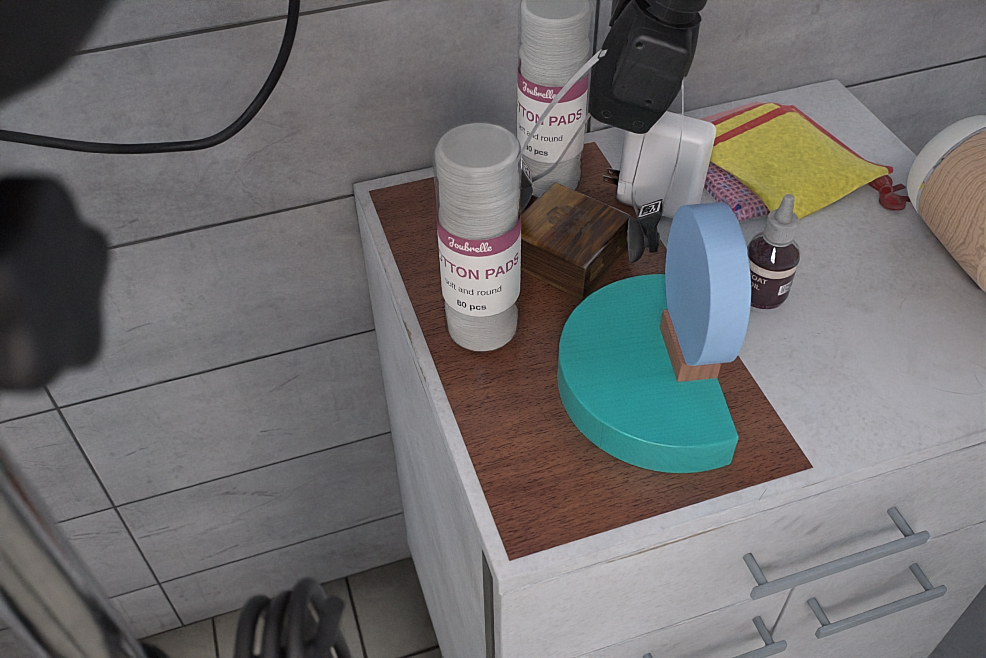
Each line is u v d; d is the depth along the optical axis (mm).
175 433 1105
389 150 915
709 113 992
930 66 1071
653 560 692
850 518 753
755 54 976
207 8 759
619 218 819
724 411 686
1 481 261
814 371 756
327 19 799
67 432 1048
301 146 880
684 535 682
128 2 736
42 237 191
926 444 707
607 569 678
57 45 165
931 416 724
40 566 286
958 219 773
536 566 645
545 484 687
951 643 1215
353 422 1197
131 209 870
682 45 630
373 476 1295
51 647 313
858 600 903
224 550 1307
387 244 864
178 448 1126
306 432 1181
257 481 1220
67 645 316
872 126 972
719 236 621
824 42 995
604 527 663
